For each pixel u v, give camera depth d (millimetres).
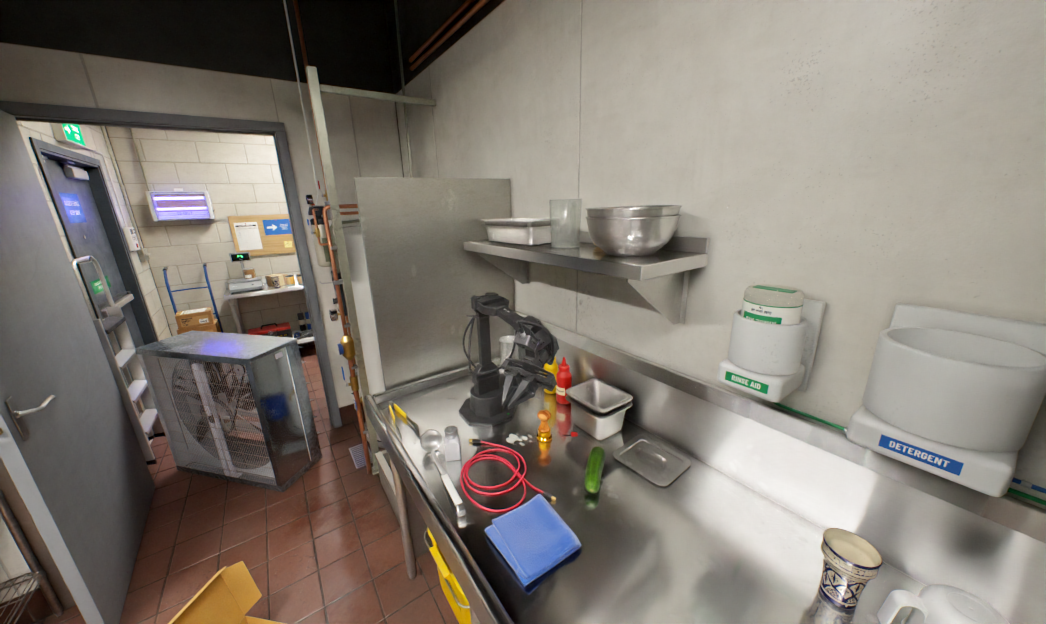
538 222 1225
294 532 1909
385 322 1412
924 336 623
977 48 554
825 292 762
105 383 1921
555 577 737
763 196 822
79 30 1725
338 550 1799
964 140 579
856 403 754
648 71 991
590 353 1352
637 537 818
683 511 881
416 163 2463
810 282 780
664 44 941
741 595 692
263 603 1568
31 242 1552
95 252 2697
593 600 692
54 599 1527
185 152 3551
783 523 840
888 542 732
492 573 750
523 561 749
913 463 555
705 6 847
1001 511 593
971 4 551
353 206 1930
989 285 586
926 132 610
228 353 2026
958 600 526
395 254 1378
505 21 1439
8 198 1465
